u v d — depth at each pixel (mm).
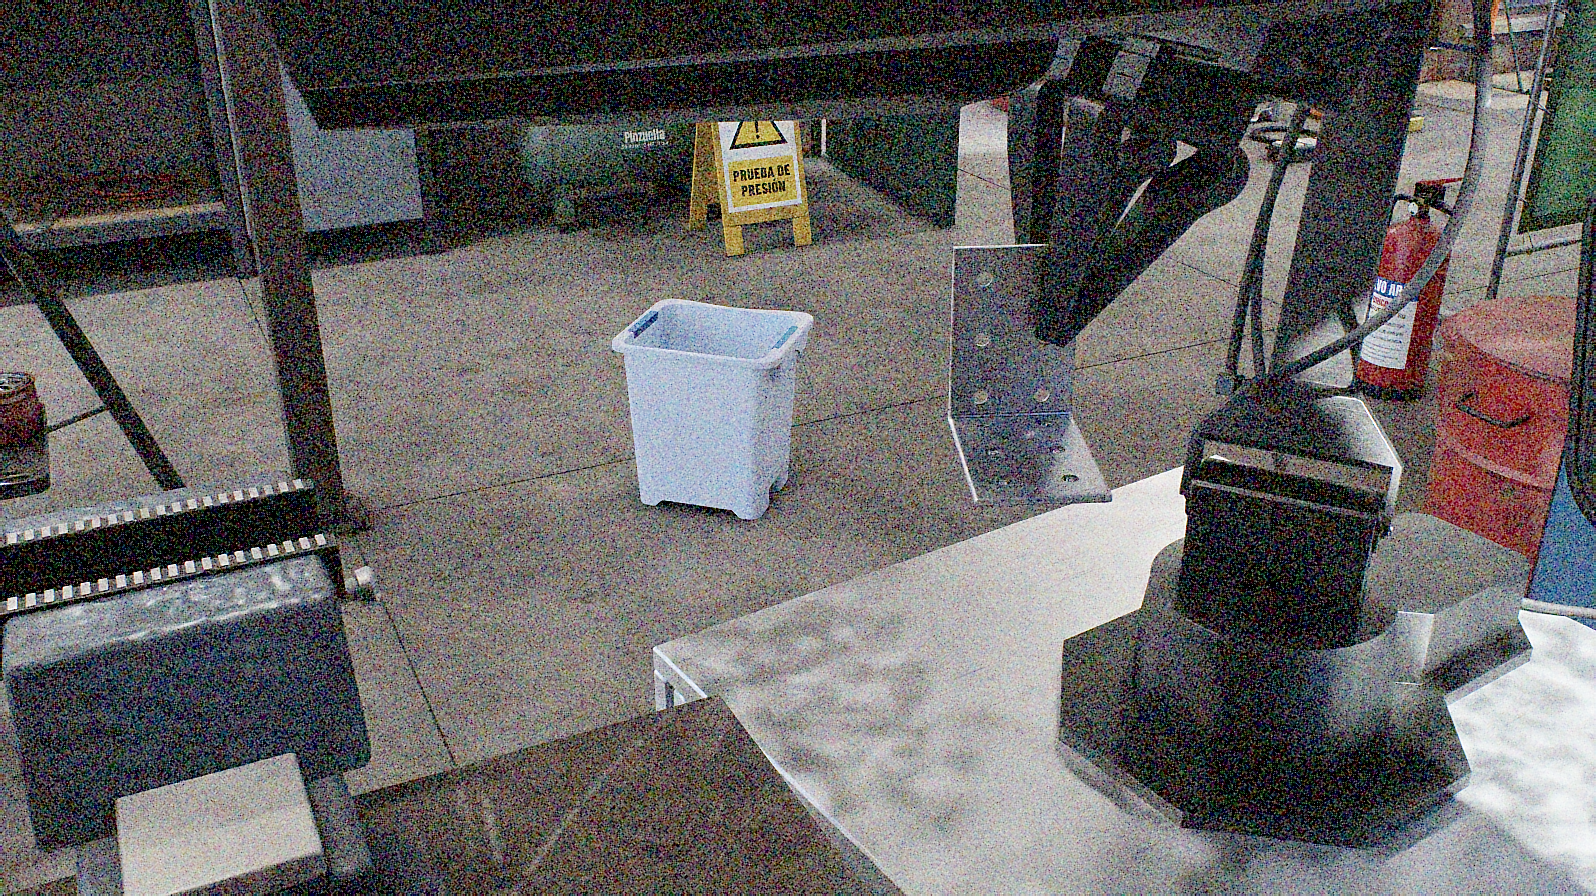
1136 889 666
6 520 2779
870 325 3758
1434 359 3544
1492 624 825
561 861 627
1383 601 739
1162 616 742
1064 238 428
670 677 837
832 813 714
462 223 4594
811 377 3436
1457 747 749
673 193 4902
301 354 2596
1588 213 174
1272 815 700
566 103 137
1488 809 718
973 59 153
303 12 92
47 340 3648
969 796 726
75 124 4266
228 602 533
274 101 2414
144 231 3925
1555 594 1748
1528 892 666
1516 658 826
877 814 713
